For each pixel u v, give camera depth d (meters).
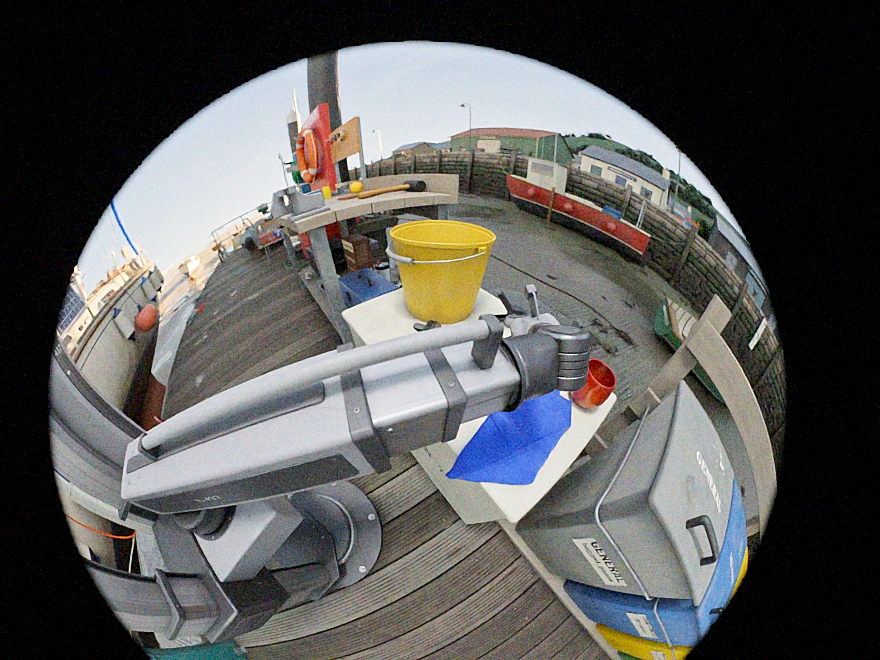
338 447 0.146
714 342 0.160
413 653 0.498
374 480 0.906
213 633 0.107
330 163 0.963
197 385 1.254
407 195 0.569
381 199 0.520
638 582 0.195
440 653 0.495
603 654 0.296
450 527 0.795
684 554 0.101
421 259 0.436
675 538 0.124
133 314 0.911
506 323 0.404
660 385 0.368
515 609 0.582
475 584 0.663
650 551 0.176
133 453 0.124
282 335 1.454
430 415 0.167
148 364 1.487
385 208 0.530
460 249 0.399
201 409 0.122
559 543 0.465
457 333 0.151
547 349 0.194
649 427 0.334
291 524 0.296
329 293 0.697
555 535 0.468
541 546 0.581
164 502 0.130
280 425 0.147
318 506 0.714
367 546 0.720
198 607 0.108
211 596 0.149
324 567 0.583
